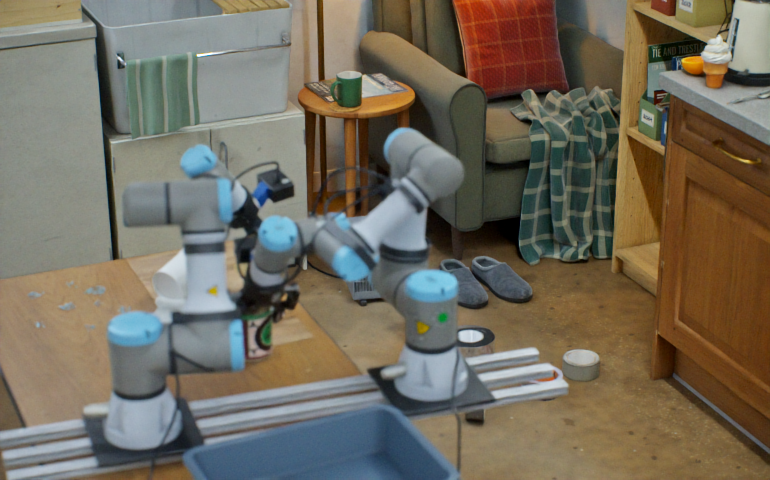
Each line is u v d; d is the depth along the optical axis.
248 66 4.755
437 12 5.291
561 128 5.033
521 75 5.248
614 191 5.134
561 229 5.096
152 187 2.582
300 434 2.578
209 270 2.590
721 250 3.984
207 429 2.705
